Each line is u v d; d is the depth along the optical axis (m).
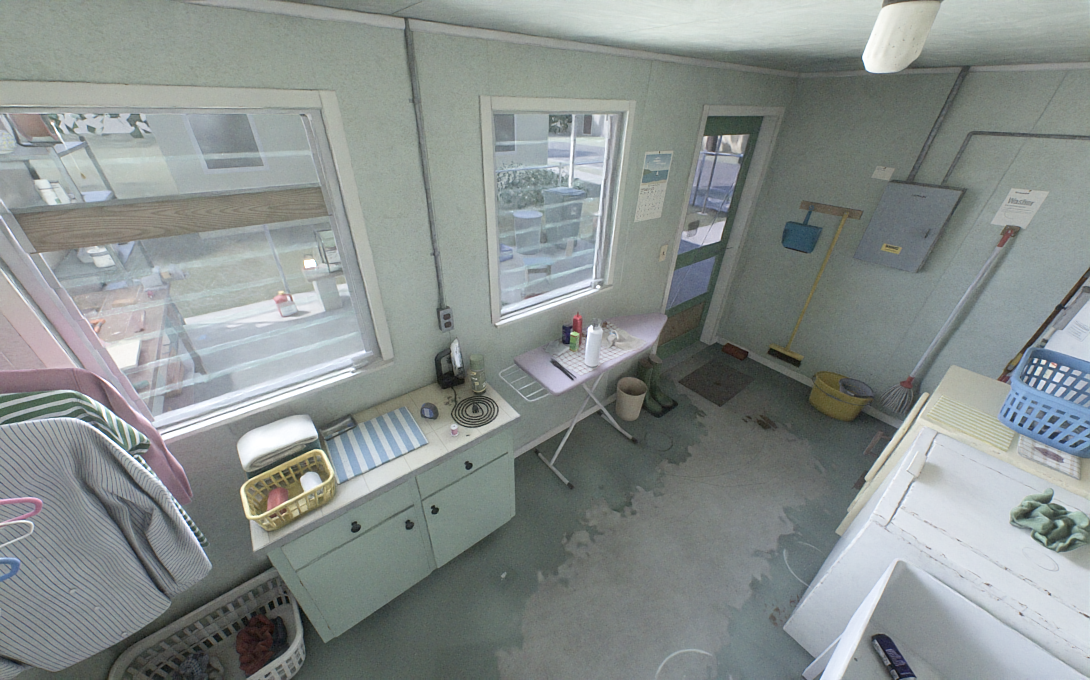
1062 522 1.172
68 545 0.899
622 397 2.806
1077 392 1.703
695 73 2.081
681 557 2.034
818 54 1.789
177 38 0.934
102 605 0.986
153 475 1.038
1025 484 1.386
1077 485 1.386
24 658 0.909
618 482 2.430
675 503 2.310
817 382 3.016
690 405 3.068
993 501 1.318
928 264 2.490
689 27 1.241
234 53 1.003
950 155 2.271
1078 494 1.379
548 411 2.606
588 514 2.237
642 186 2.209
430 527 1.672
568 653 1.670
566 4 0.987
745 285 3.493
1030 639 1.056
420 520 1.640
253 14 0.994
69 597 0.928
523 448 2.591
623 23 1.202
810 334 3.183
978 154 2.186
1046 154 2.006
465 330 1.867
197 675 1.462
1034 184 2.065
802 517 2.246
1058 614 1.027
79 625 0.965
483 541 2.088
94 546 0.915
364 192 1.333
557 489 2.378
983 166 2.185
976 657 1.117
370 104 1.234
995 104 2.086
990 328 2.357
